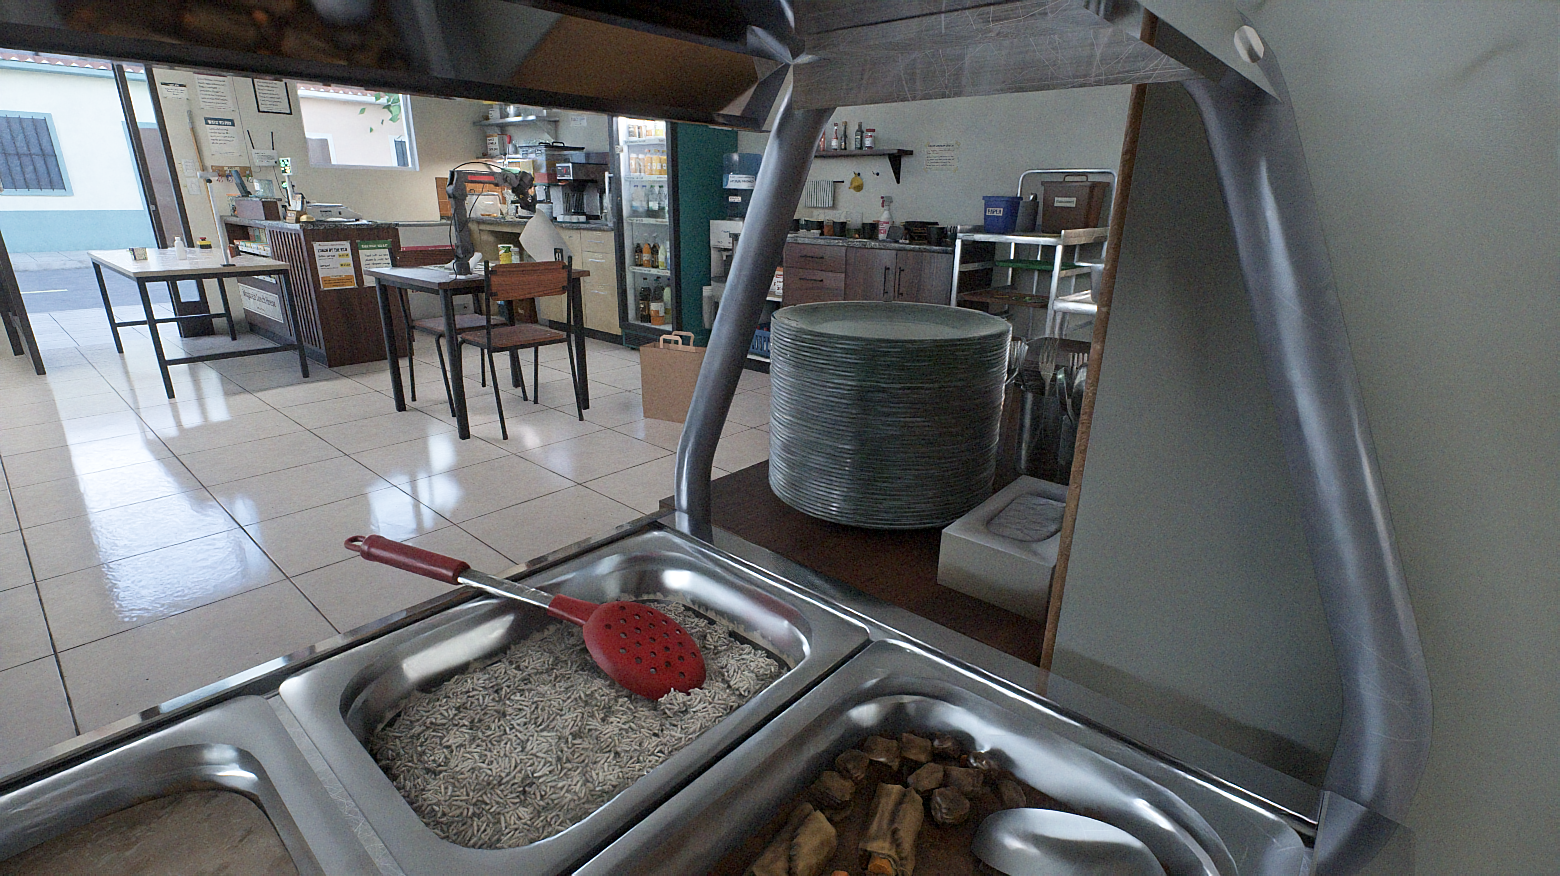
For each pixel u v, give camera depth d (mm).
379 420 3681
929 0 372
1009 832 383
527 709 478
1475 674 386
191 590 2104
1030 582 682
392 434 3475
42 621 1940
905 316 3907
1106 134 3480
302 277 4635
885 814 412
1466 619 383
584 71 414
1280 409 374
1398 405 381
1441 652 393
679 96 472
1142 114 432
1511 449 356
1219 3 297
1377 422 389
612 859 349
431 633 530
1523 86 325
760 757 416
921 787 435
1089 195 3342
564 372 4725
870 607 562
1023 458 1046
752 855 402
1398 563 361
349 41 326
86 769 396
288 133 5801
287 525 2520
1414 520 388
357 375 4560
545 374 4665
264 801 404
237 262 4284
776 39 463
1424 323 367
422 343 5540
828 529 870
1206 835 375
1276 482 427
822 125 537
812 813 408
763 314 4995
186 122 5317
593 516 2634
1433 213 355
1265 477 430
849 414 797
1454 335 360
